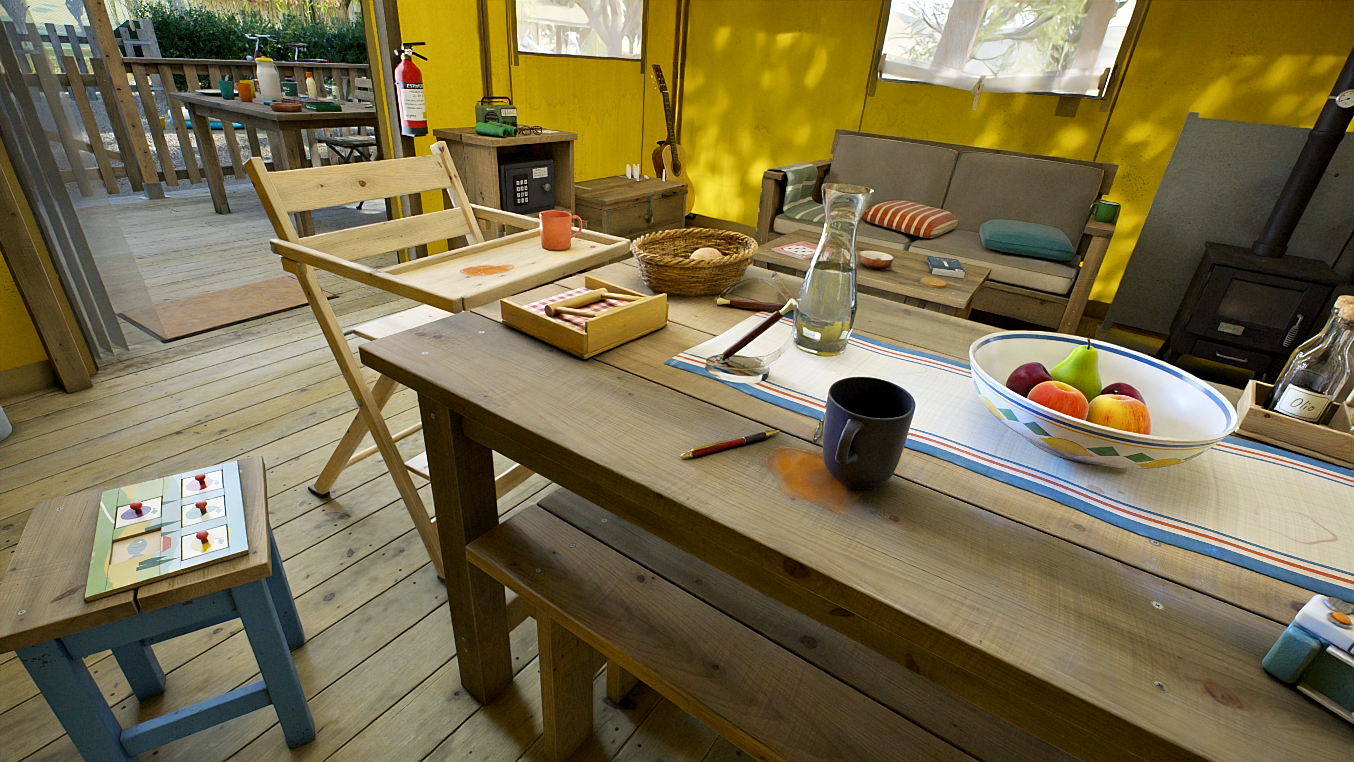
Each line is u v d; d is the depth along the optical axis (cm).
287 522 167.0
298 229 374.4
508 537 102.5
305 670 128.4
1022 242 296.5
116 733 96.9
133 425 201.3
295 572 151.4
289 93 425.2
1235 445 82.1
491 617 116.7
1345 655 45.5
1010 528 64.0
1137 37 304.6
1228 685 48.6
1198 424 75.2
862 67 379.3
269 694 106.8
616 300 106.8
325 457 193.0
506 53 327.1
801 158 420.2
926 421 82.4
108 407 209.3
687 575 97.7
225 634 134.7
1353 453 78.1
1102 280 349.0
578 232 145.7
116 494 103.7
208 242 372.7
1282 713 46.7
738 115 435.3
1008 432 81.3
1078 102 326.4
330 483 170.8
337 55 1174.7
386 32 264.2
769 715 77.6
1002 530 63.6
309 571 152.0
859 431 62.2
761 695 80.0
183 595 89.8
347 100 744.0
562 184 333.5
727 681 81.5
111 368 232.5
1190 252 307.3
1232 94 293.1
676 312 111.6
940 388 91.4
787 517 63.2
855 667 84.7
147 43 897.6
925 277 246.3
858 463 64.2
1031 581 57.4
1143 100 311.7
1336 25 267.3
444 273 123.9
